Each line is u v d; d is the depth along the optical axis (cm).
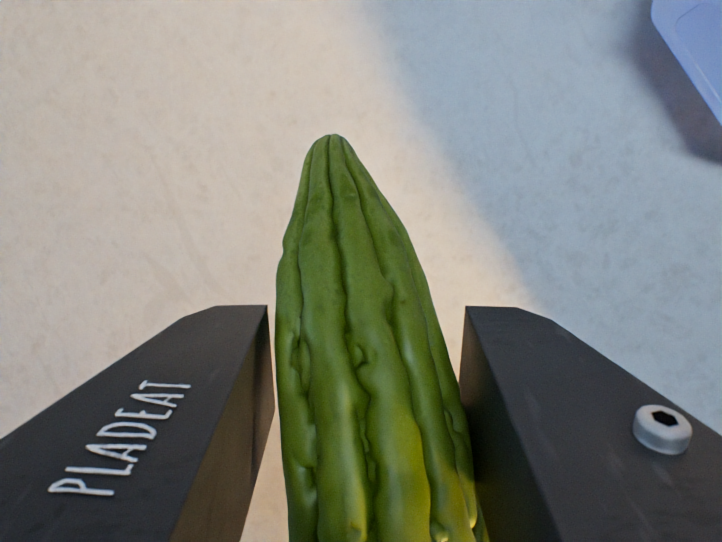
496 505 7.1
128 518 5.0
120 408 6.6
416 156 19.7
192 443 6.0
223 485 6.6
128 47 20.5
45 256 22.2
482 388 8.0
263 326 9.1
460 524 7.8
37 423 6.4
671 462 5.7
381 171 19.9
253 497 22.6
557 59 18.6
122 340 22.3
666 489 5.4
